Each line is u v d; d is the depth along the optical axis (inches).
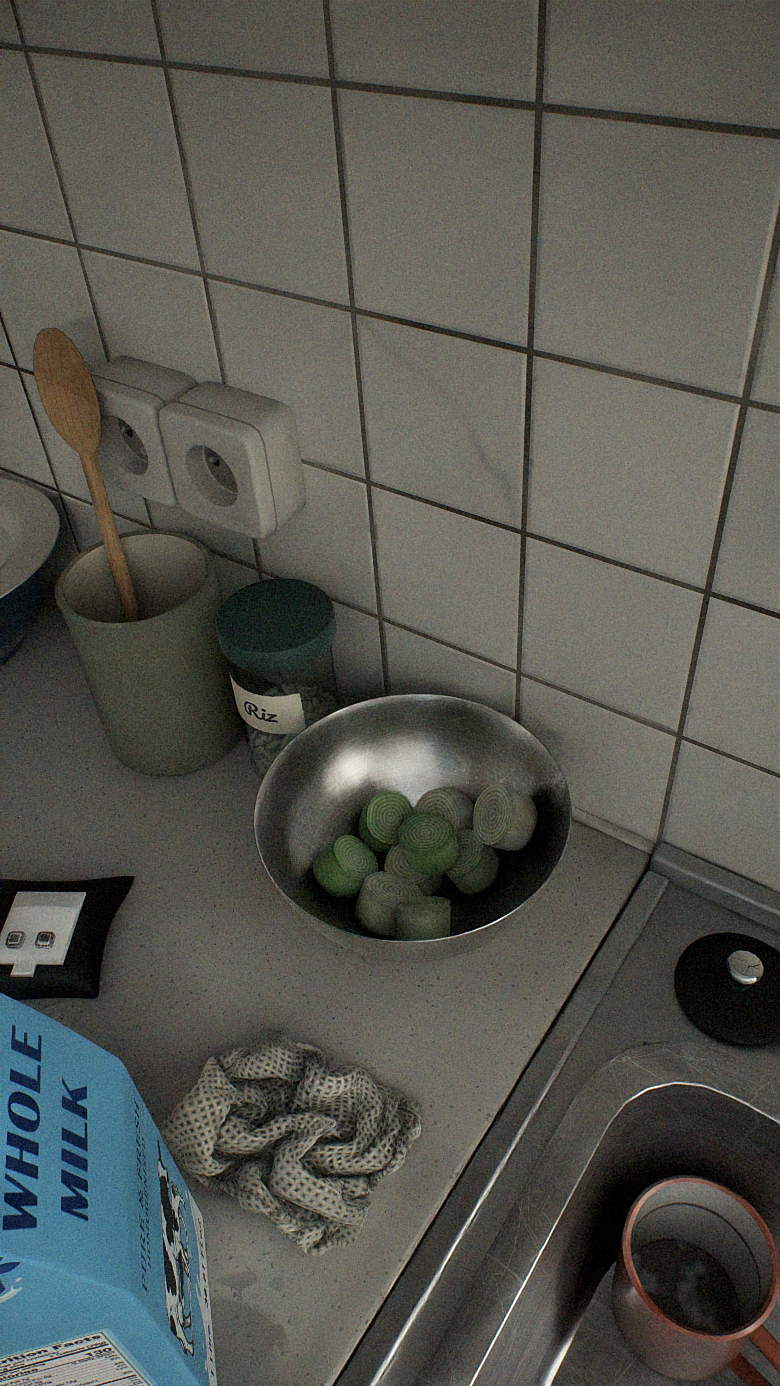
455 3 15.39
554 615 21.99
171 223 21.48
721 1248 23.45
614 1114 20.43
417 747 25.39
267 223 20.01
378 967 22.90
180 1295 15.67
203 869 25.17
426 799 24.45
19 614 29.10
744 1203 21.73
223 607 24.59
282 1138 19.62
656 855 24.05
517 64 15.41
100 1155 13.40
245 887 24.70
